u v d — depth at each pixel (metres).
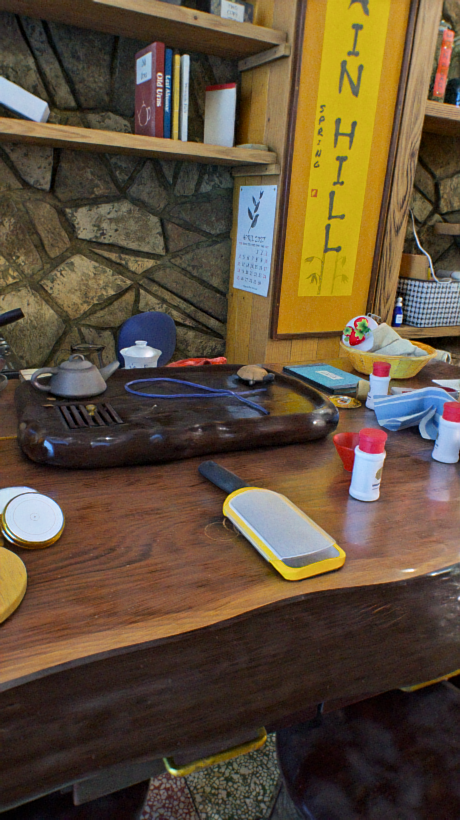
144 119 1.653
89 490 0.778
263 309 1.940
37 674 0.473
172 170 1.904
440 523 0.750
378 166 1.914
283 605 0.577
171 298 2.052
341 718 0.728
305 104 1.719
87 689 0.486
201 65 1.844
